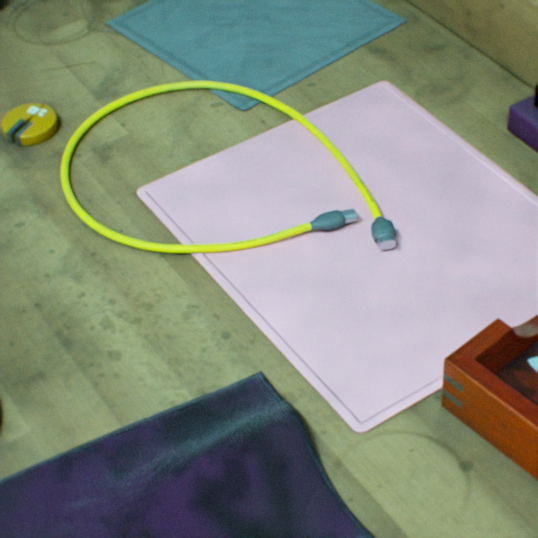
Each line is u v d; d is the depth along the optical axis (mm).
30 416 658
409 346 682
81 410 660
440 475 620
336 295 714
